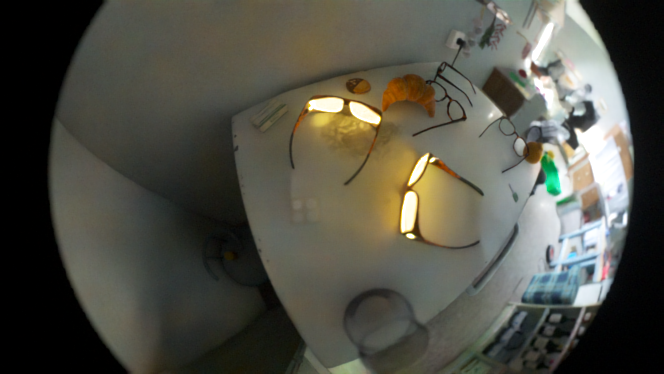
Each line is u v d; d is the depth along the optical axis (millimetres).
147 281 187
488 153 296
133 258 176
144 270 198
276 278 198
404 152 291
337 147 293
